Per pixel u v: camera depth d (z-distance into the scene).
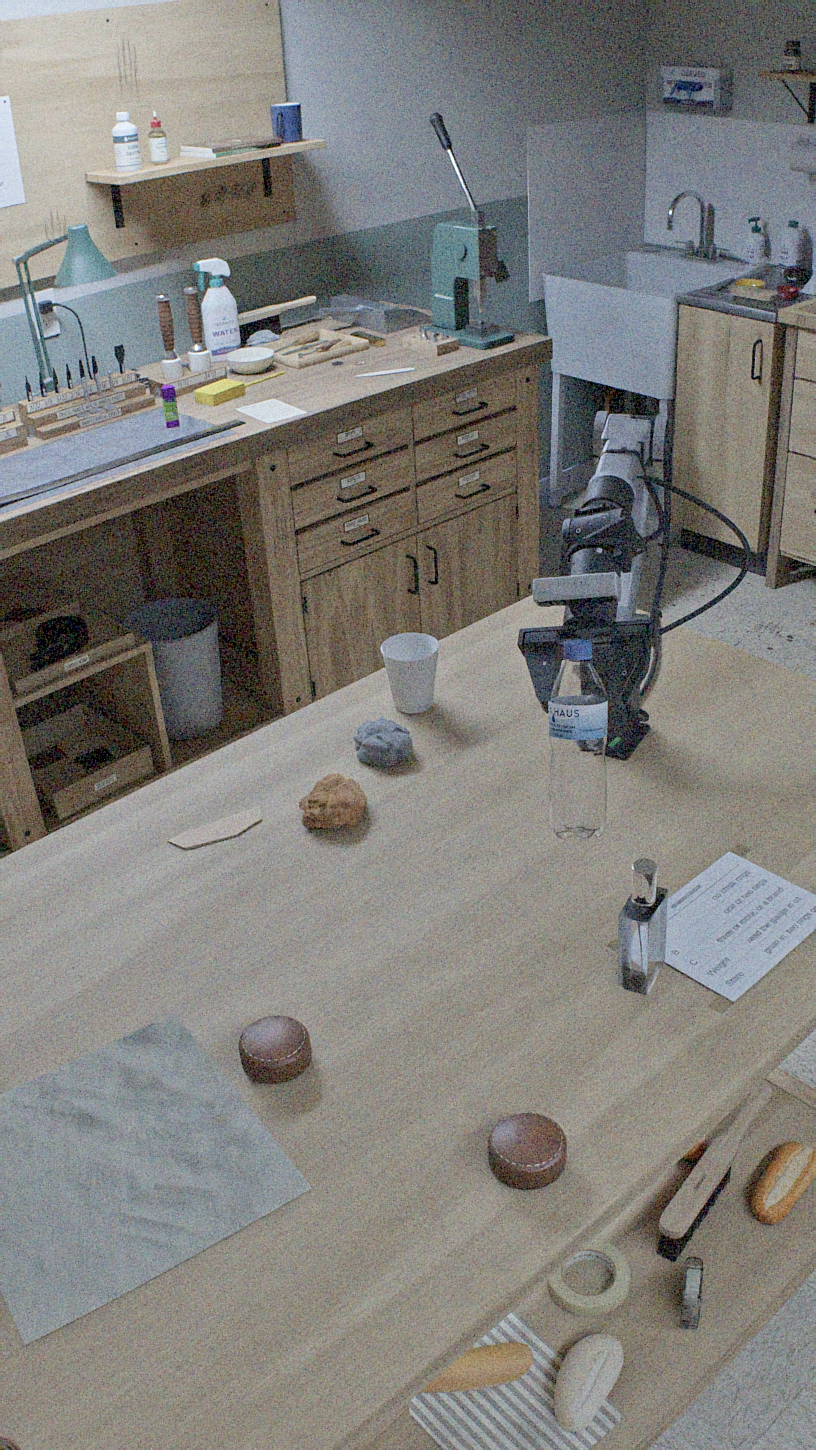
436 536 3.387
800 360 3.617
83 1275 1.036
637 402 4.863
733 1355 1.754
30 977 1.356
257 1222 1.081
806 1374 1.829
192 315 3.038
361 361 3.232
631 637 1.338
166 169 2.947
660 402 4.088
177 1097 1.206
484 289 3.270
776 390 3.749
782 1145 1.968
